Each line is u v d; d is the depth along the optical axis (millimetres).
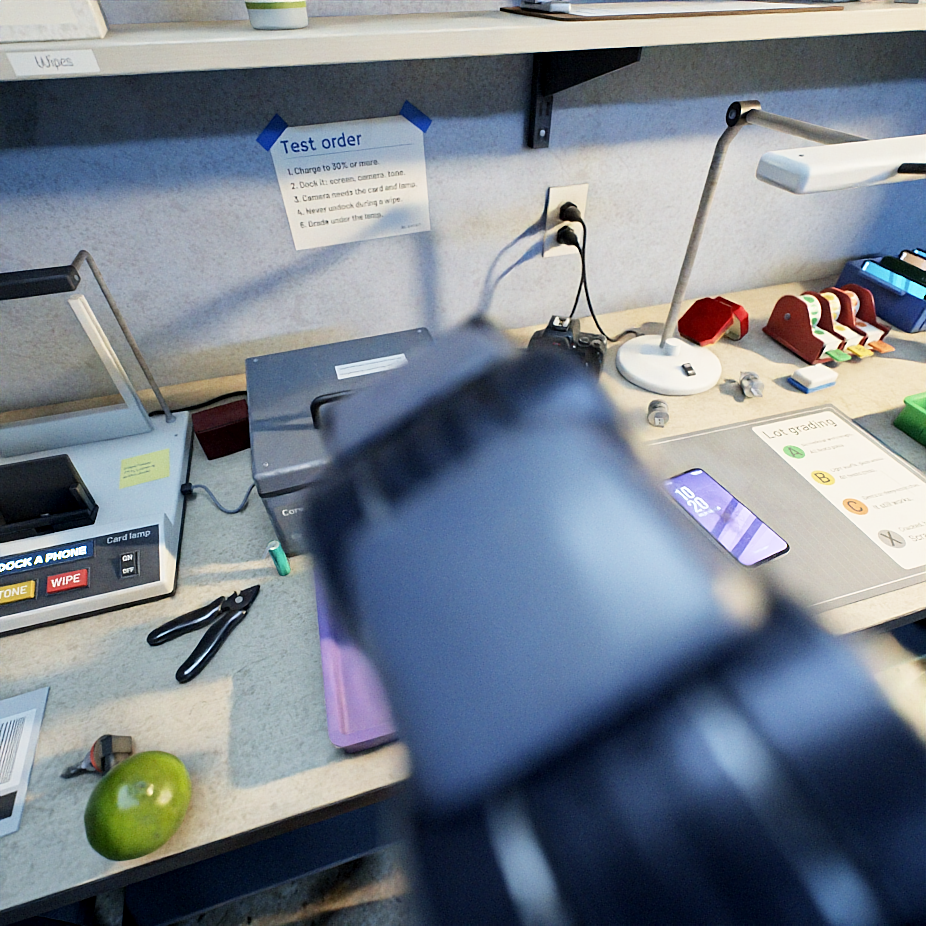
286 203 766
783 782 52
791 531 626
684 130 863
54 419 692
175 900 906
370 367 658
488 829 59
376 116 728
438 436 89
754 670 58
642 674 60
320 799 433
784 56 831
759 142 914
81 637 543
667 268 1033
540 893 54
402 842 63
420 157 776
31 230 702
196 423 718
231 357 899
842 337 868
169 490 656
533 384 87
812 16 545
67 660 525
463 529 76
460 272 915
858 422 778
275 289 844
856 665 54
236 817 424
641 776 56
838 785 50
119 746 444
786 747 52
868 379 858
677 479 681
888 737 50
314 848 958
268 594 578
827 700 53
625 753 58
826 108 908
